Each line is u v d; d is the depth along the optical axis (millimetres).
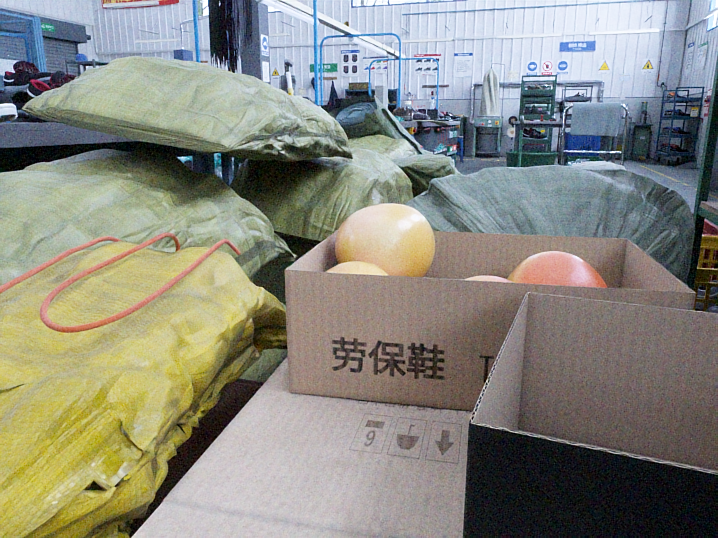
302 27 12888
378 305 472
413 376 482
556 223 1144
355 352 488
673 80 10981
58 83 1682
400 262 563
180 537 334
